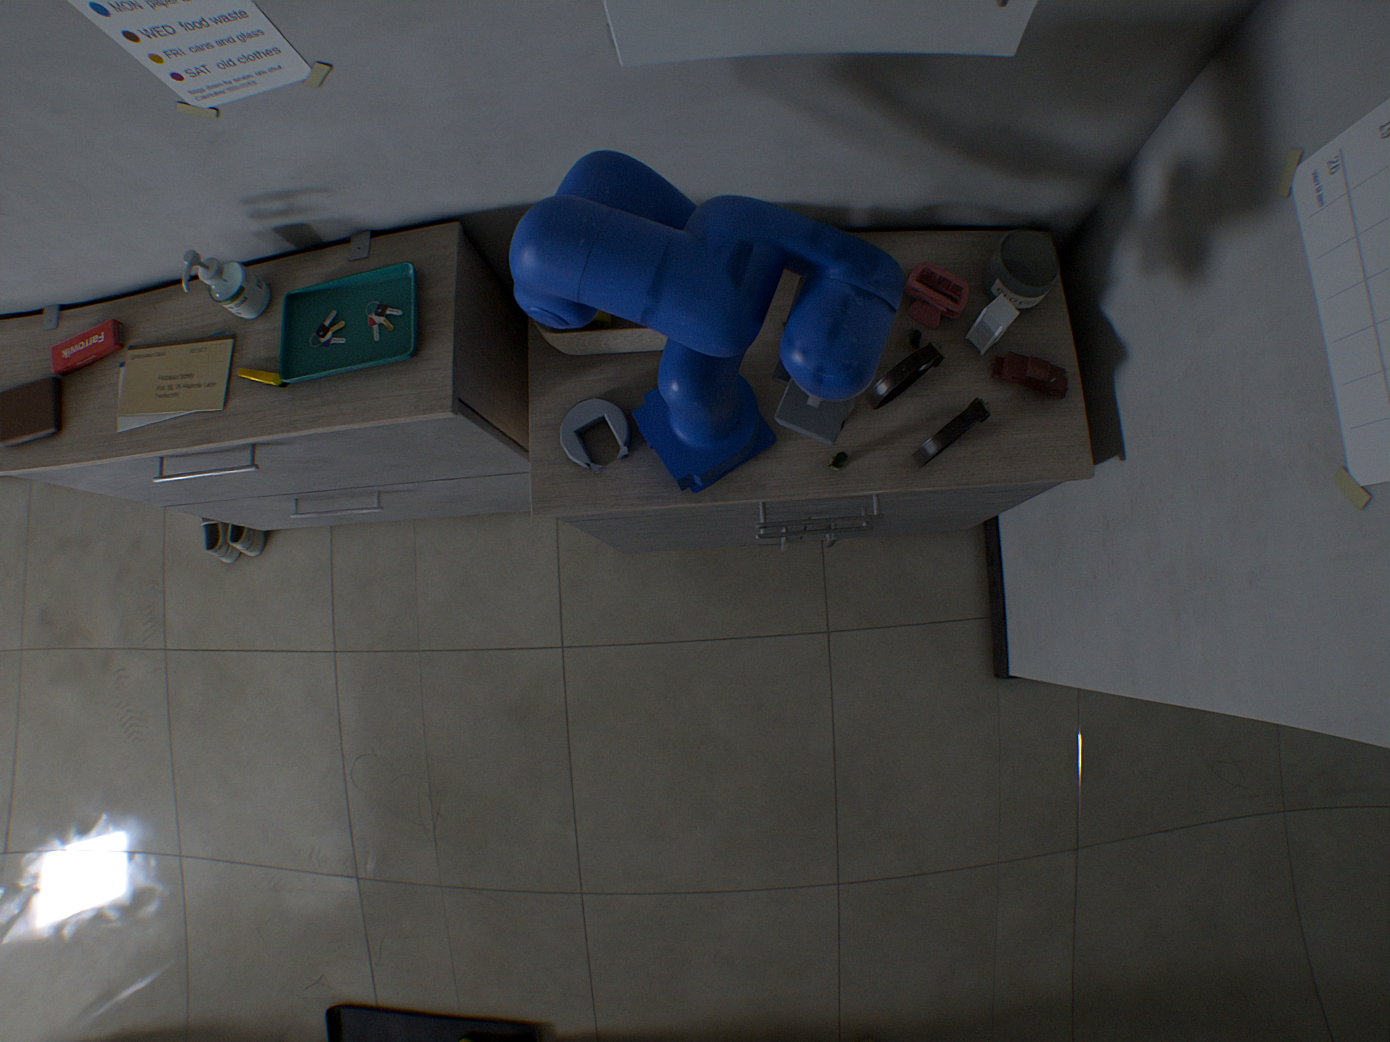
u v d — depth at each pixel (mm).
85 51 609
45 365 1062
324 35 626
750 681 1859
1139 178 887
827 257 592
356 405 994
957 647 1829
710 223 592
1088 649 1240
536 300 680
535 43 689
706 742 1849
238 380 1018
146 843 1926
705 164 951
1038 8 635
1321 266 583
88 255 943
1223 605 796
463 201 988
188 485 1320
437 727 1904
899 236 1120
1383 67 526
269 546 2005
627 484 1104
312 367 1004
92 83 643
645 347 1097
